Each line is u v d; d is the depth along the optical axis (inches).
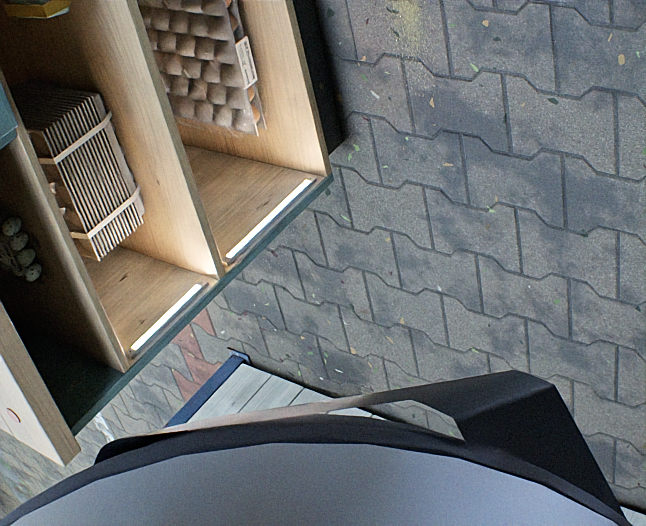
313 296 90.13
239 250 65.03
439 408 2.74
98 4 52.41
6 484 220.70
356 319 88.30
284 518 2.02
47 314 59.76
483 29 59.69
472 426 2.70
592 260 66.44
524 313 74.20
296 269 89.04
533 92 60.50
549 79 59.08
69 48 56.87
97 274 66.70
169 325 60.76
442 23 61.34
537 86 60.00
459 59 62.42
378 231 78.55
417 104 67.22
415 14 62.16
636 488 79.31
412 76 65.83
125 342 60.29
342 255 83.48
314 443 2.55
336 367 95.69
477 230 71.57
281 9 62.33
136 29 51.97
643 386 71.12
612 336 69.88
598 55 55.76
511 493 2.38
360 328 88.84
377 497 2.15
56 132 54.77
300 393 99.60
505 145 64.71
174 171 58.40
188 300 61.89
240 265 64.65
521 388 2.95
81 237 58.70
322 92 70.11
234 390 101.87
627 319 67.88
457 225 72.53
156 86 54.36
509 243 70.40
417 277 79.26
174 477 2.35
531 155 63.96
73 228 59.30
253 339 102.09
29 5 51.44
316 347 95.55
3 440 194.91
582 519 2.41
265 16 63.63
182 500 2.19
